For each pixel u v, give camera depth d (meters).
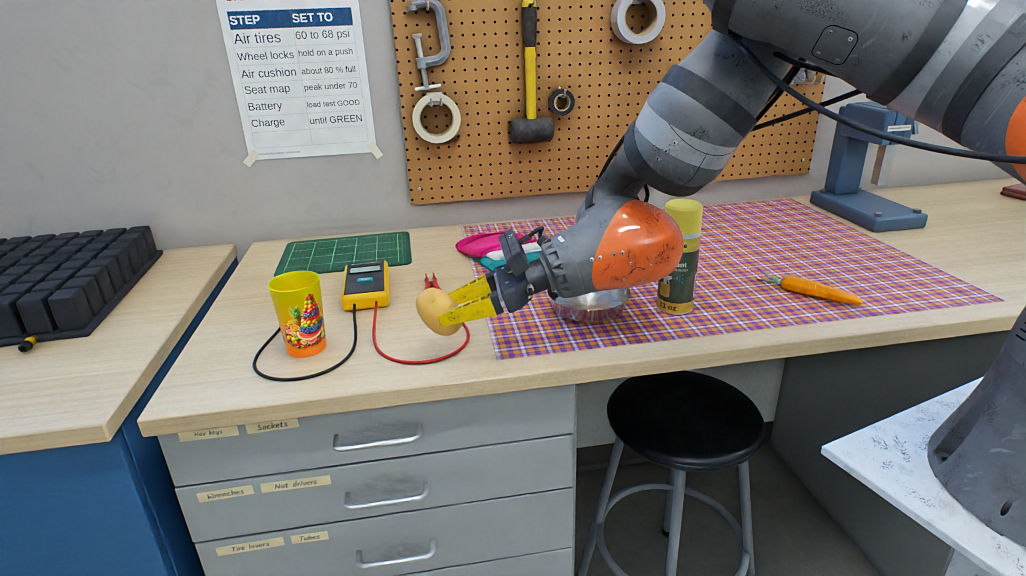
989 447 0.608
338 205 1.491
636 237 0.845
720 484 1.892
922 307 1.060
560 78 1.430
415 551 1.056
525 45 1.359
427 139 1.399
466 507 1.034
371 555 1.043
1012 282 1.141
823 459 1.770
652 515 1.787
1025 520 0.573
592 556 1.660
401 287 1.212
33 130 1.314
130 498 0.916
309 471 0.950
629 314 1.073
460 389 0.903
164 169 1.391
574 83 1.441
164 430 0.850
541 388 0.958
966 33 0.531
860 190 1.598
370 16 1.332
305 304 0.937
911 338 1.010
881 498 1.548
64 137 1.330
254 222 1.474
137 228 1.368
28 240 1.334
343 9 1.315
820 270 1.219
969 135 0.554
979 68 0.525
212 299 1.302
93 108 1.316
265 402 0.865
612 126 1.499
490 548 1.083
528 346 0.983
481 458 0.995
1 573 0.933
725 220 1.515
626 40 1.375
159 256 1.402
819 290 1.088
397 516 1.017
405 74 1.370
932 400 0.789
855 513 1.653
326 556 1.027
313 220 1.496
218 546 0.980
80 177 1.369
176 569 1.014
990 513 0.597
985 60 0.521
